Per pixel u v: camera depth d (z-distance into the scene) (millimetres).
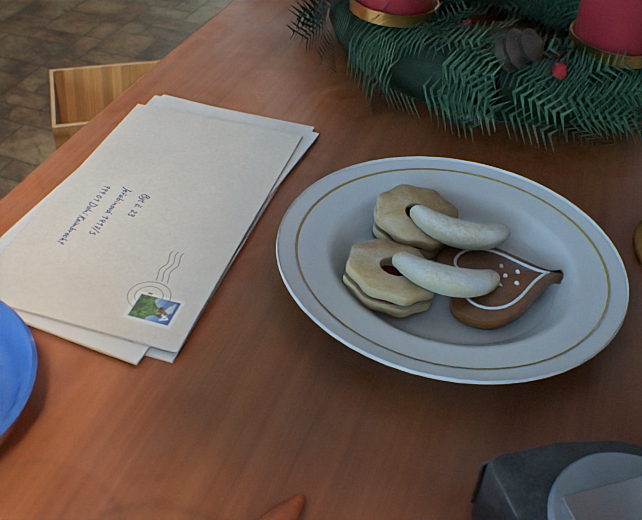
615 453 281
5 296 369
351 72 535
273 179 454
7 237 403
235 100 527
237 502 303
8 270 382
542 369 342
